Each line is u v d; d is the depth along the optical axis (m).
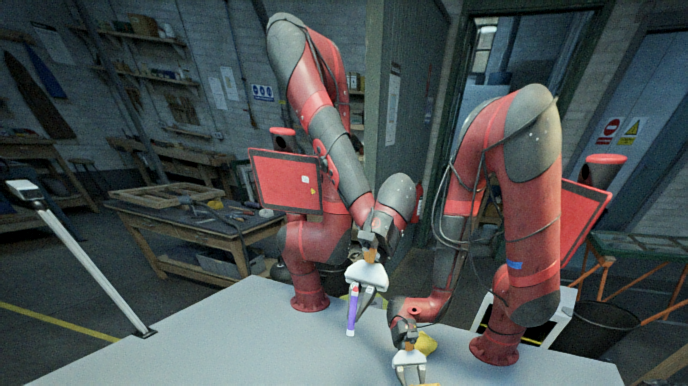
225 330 1.093
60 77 4.327
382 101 2.006
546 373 1.007
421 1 2.201
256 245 4.263
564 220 0.719
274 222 2.925
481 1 2.909
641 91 3.968
